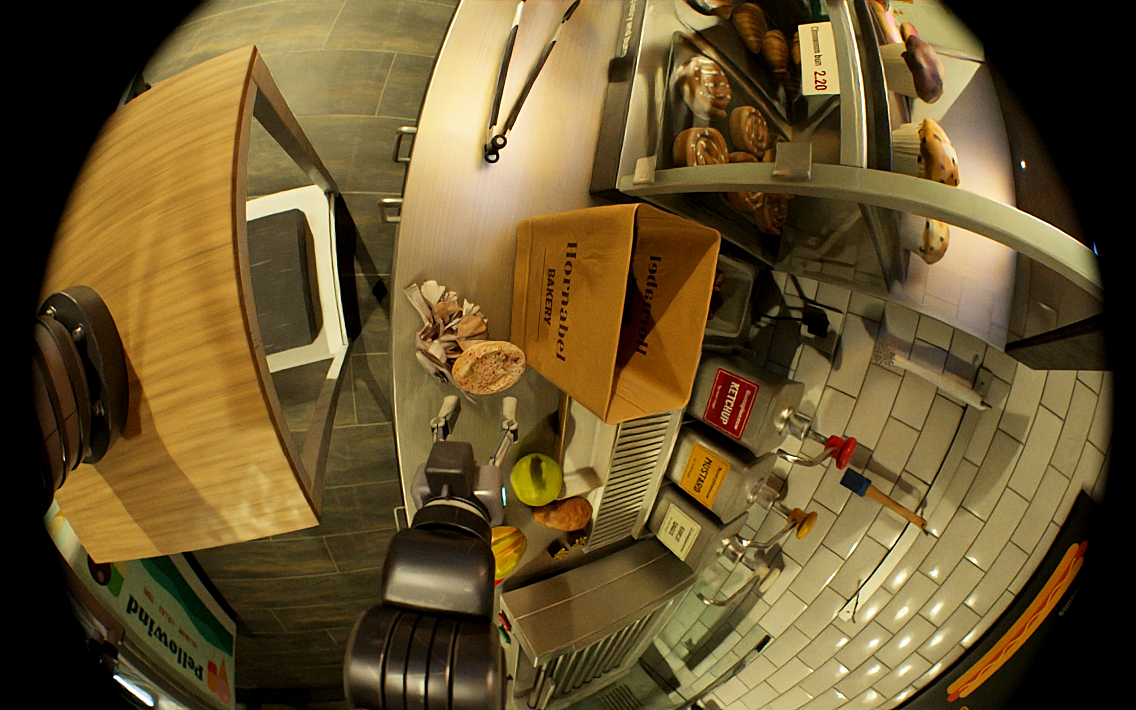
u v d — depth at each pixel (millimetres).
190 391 184
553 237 267
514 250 337
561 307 271
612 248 206
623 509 634
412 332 315
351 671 70
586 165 332
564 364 280
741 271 463
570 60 253
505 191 302
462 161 264
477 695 78
